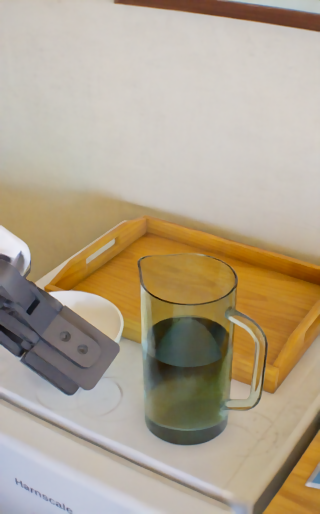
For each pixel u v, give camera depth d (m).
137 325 0.983
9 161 1.434
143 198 1.290
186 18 1.085
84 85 1.249
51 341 0.398
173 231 1.212
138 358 0.971
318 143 1.061
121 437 0.844
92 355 0.403
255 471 0.795
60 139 1.334
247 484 0.778
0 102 1.377
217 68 1.096
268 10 0.989
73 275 1.093
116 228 1.172
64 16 1.205
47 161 1.377
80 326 0.412
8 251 0.391
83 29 1.196
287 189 1.125
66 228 1.429
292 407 0.885
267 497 0.798
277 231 1.169
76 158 1.334
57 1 1.198
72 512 0.836
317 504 0.725
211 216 1.227
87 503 0.807
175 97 1.160
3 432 0.855
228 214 1.206
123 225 1.181
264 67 1.053
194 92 1.137
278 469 0.802
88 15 1.178
